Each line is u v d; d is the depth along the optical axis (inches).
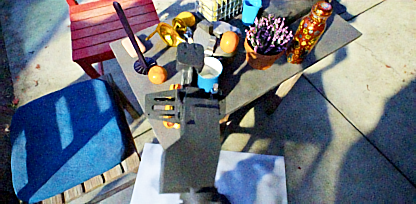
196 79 13.40
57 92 31.08
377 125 48.47
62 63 57.74
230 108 25.67
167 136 24.02
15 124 28.65
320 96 52.24
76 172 25.57
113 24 40.55
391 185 42.30
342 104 51.13
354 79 54.59
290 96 52.29
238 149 46.01
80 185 26.67
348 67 56.45
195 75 13.28
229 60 27.57
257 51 25.88
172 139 23.84
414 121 48.88
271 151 45.75
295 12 31.90
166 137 23.96
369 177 43.06
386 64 56.85
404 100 51.54
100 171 26.09
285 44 25.73
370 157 44.99
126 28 22.27
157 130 24.37
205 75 27.76
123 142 27.58
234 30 26.33
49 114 29.27
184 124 9.12
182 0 70.16
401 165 44.16
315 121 49.04
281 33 26.49
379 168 43.89
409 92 52.62
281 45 24.95
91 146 27.05
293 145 46.35
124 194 41.83
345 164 44.33
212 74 27.82
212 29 27.12
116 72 56.17
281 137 47.25
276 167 24.78
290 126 48.49
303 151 45.70
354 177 43.08
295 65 28.75
